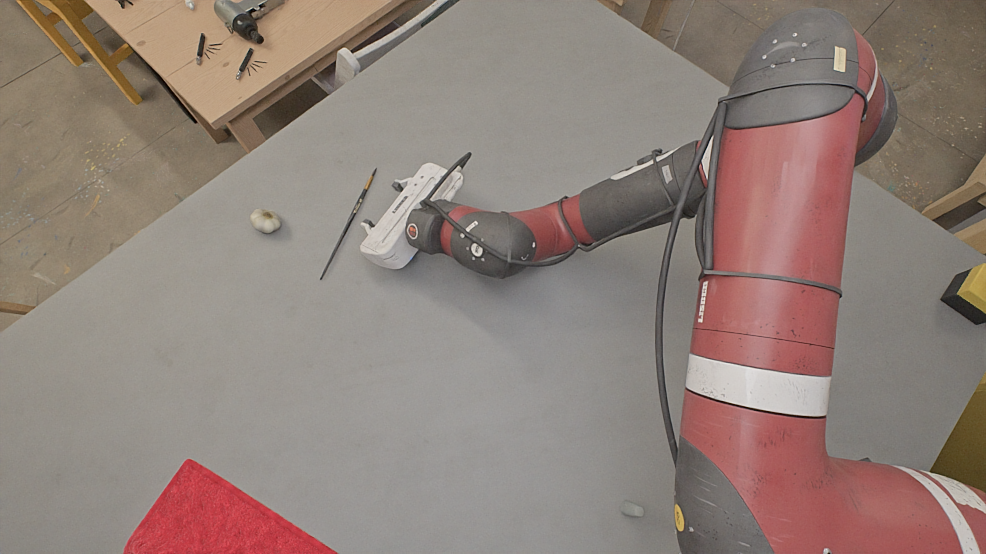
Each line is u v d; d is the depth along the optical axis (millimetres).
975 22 2291
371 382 774
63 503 702
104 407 752
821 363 364
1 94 2031
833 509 355
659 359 480
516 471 730
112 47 2136
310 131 948
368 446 739
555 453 740
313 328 804
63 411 749
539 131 958
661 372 480
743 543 359
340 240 854
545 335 807
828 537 348
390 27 1610
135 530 686
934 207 1850
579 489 722
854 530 352
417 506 710
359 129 952
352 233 869
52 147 1941
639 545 697
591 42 1047
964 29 2273
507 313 820
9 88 2044
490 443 743
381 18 1337
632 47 1044
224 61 1173
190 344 791
